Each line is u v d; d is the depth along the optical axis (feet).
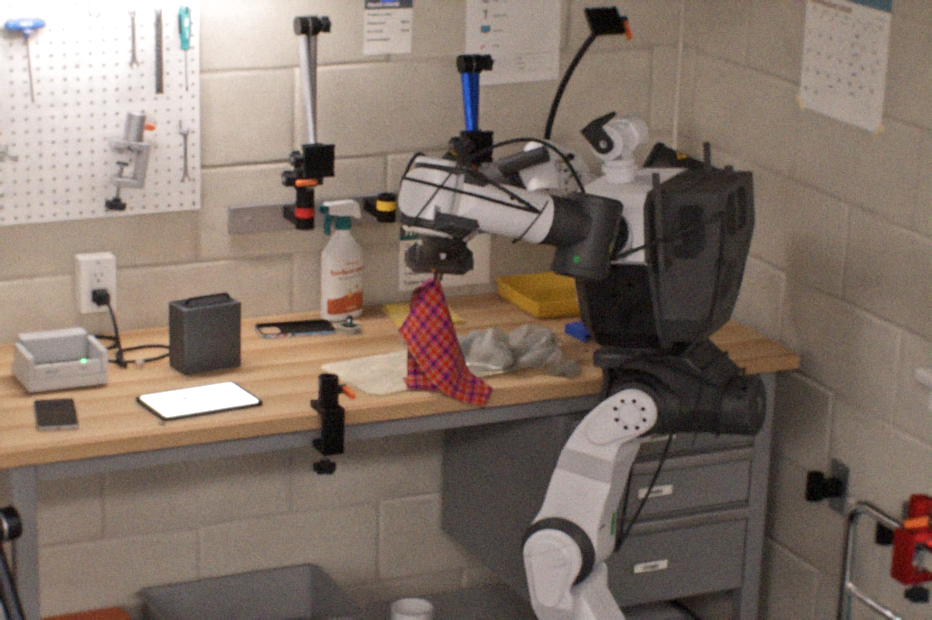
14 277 15.041
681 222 13.685
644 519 15.347
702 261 13.217
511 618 16.541
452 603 16.759
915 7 14.023
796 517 15.860
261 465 16.192
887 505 14.860
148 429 13.661
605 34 14.958
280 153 15.541
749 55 15.764
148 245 15.347
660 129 16.713
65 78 14.695
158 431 13.633
